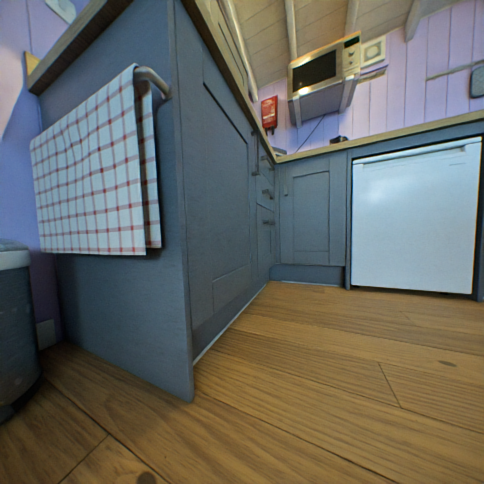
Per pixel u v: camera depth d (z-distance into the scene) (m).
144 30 0.336
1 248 0.341
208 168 0.441
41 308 0.565
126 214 0.307
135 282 0.411
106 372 0.457
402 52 1.270
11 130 0.509
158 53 0.325
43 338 0.563
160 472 0.257
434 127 0.811
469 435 0.290
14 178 0.514
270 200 1.069
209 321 0.547
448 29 1.163
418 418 0.319
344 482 0.240
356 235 0.997
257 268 0.812
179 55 0.335
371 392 0.374
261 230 0.877
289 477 0.247
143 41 0.339
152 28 0.326
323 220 1.072
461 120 0.773
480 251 0.794
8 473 0.262
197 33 0.395
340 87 1.226
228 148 0.547
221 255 0.503
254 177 0.772
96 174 0.336
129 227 0.306
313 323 0.669
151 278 0.384
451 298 0.862
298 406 0.349
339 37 1.342
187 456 0.275
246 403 0.359
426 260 0.875
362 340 0.554
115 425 0.325
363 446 0.280
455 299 0.848
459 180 0.804
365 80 1.374
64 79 0.480
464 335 0.561
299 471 0.253
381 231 0.945
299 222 1.135
